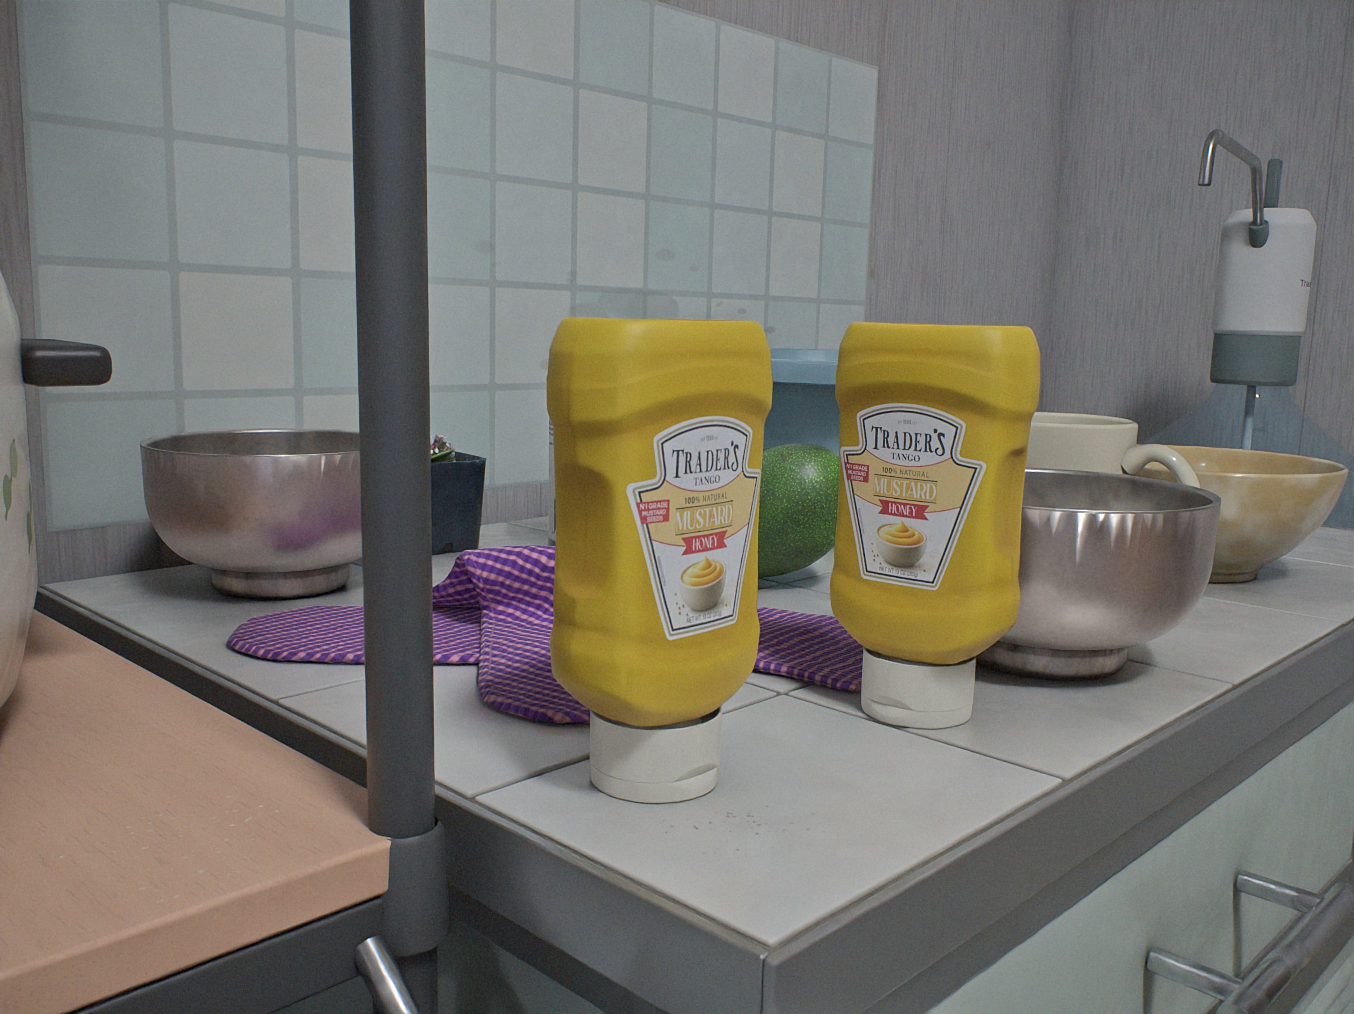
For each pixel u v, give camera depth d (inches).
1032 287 53.93
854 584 17.36
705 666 14.07
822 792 14.71
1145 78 51.12
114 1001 11.14
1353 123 45.84
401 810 13.14
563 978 13.73
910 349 16.24
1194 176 50.15
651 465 13.23
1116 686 19.27
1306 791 23.61
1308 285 40.74
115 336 25.66
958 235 48.95
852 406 17.09
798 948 11.04
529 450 34.28
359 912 12.97
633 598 13.37
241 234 27.35
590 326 13.04
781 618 22.40
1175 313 51.31
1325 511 26.21
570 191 34.07
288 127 27.80
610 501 13.22
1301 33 46.76
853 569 17.36
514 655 19.22
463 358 32.21
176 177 26.13
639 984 12.12
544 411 34.48
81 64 24.45
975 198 49.49
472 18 30.96
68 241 24.74
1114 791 15.85
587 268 34.91
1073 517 17.64
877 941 11.99
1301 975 25.05
